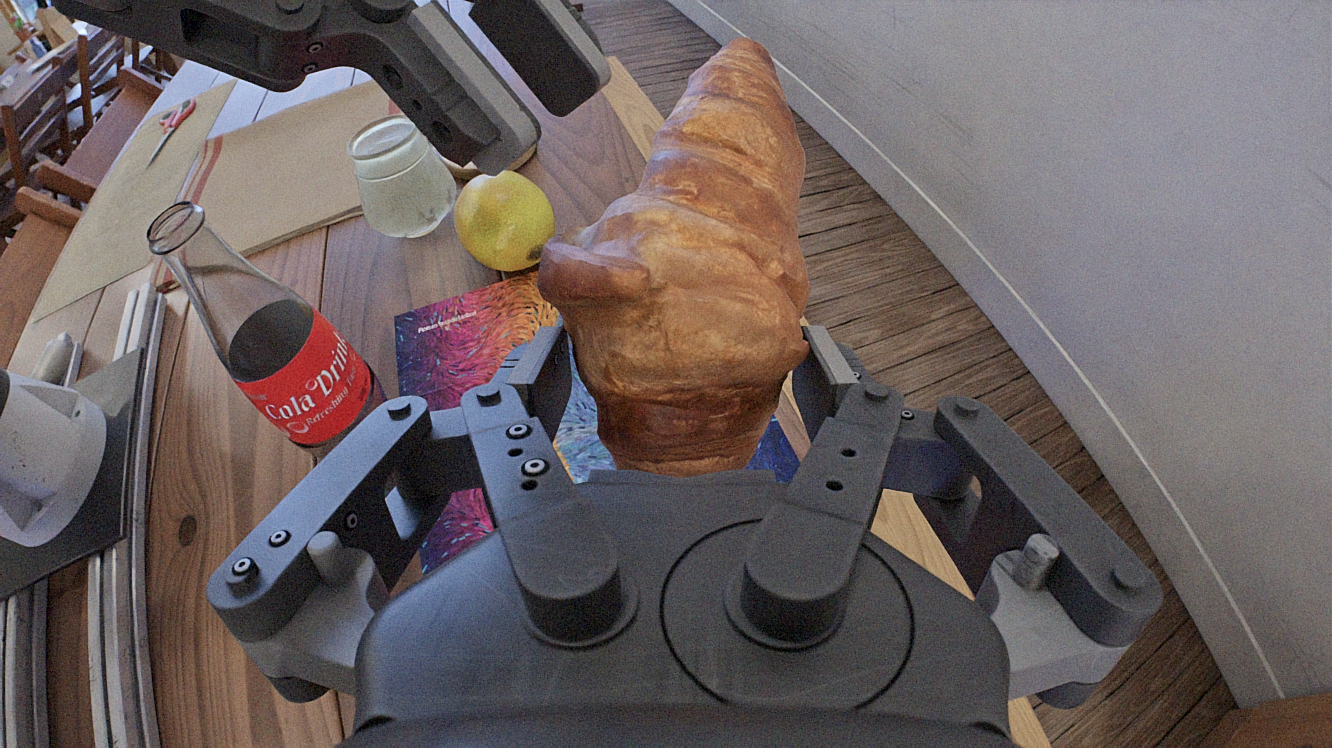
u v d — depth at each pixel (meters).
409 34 0.089
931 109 1.289
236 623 0.055
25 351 0.384
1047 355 1.166
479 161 0.115
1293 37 0.435
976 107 1.140
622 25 2.461
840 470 0.075
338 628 0.062
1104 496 1.036
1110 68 0.770
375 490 0.084
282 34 0.070
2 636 0.199
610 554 0.058
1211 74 0.589
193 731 0.214
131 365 0.323
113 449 0.280
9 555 0.226
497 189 0.362
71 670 0.220
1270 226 0.579
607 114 0.545
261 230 0.450
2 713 0.170
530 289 0.400
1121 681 0.801
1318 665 0.547
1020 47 0.947
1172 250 0.780
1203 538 0.820
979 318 1.341
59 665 0.220
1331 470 0.538
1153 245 0.818
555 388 0.135
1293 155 0.505
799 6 1.650
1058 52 0.864
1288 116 0.491
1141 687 0.786
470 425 0.097
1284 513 0.633
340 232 0.451
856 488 0.071
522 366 0.121
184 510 0.295
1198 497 0.824
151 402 0.342
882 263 1.456
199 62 0.076
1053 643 0.057
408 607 0.059
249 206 0.479
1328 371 0.528
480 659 0.053
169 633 0.246
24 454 0.216
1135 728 0.741
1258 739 0.564
